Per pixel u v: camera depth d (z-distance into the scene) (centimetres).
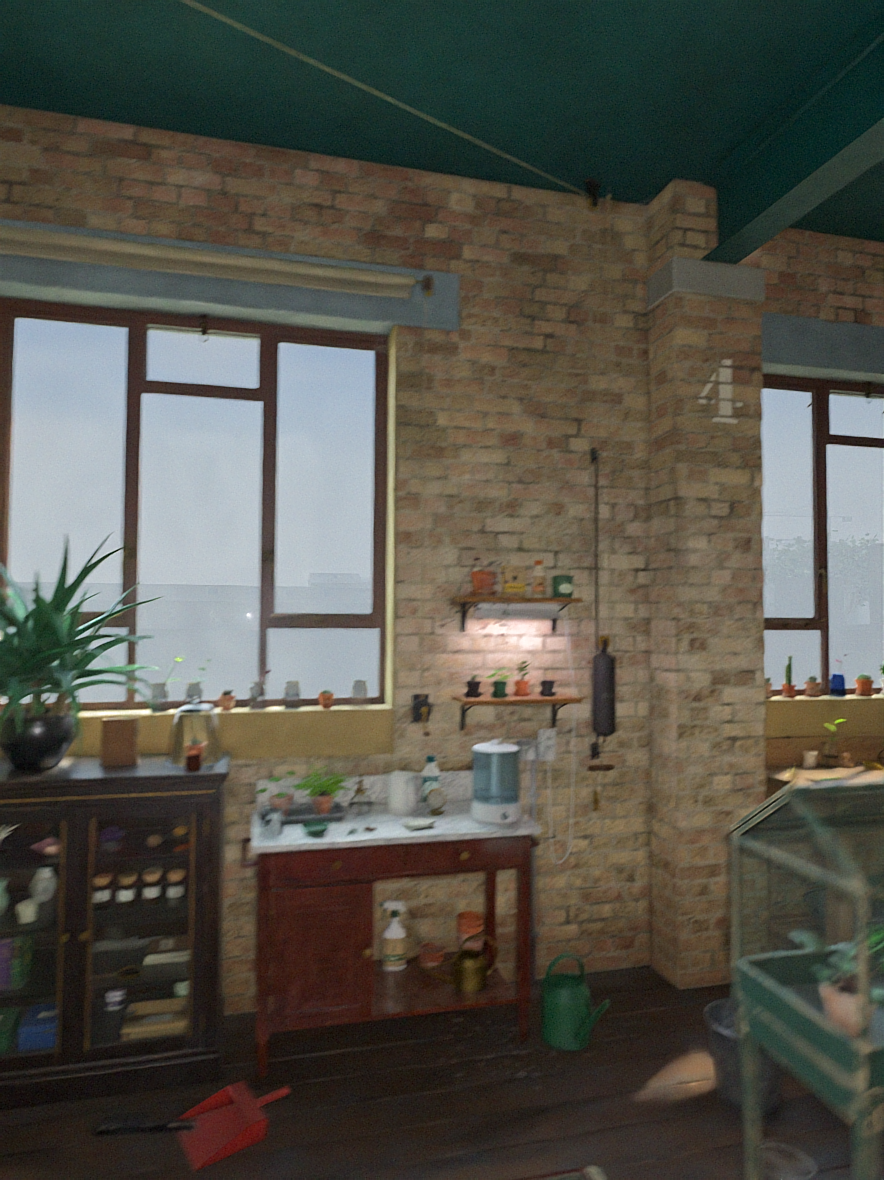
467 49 255.1
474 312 327.2
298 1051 268.1
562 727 330.2
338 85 272.8
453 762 317.5
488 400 327.2
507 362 330.1
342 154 313.3
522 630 327.4
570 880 328.8
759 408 334.4
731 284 331.4
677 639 320.5
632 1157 216.4
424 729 305.1
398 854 264.8
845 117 261.0
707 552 325.4
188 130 298.5
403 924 310.0
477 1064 261.1
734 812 324.3
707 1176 209.1
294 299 306.5
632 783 337.8
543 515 331.6
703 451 326.8
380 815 288.9
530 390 332.5
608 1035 279.9
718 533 327.5
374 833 264.5
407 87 273.6
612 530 339.6
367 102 281.6
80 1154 216.1
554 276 336.8
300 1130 226.8
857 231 372.1
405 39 250.9
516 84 271.6
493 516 326.1
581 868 330.1
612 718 321.2
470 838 267.4
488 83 271.2
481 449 325.9
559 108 284.2
